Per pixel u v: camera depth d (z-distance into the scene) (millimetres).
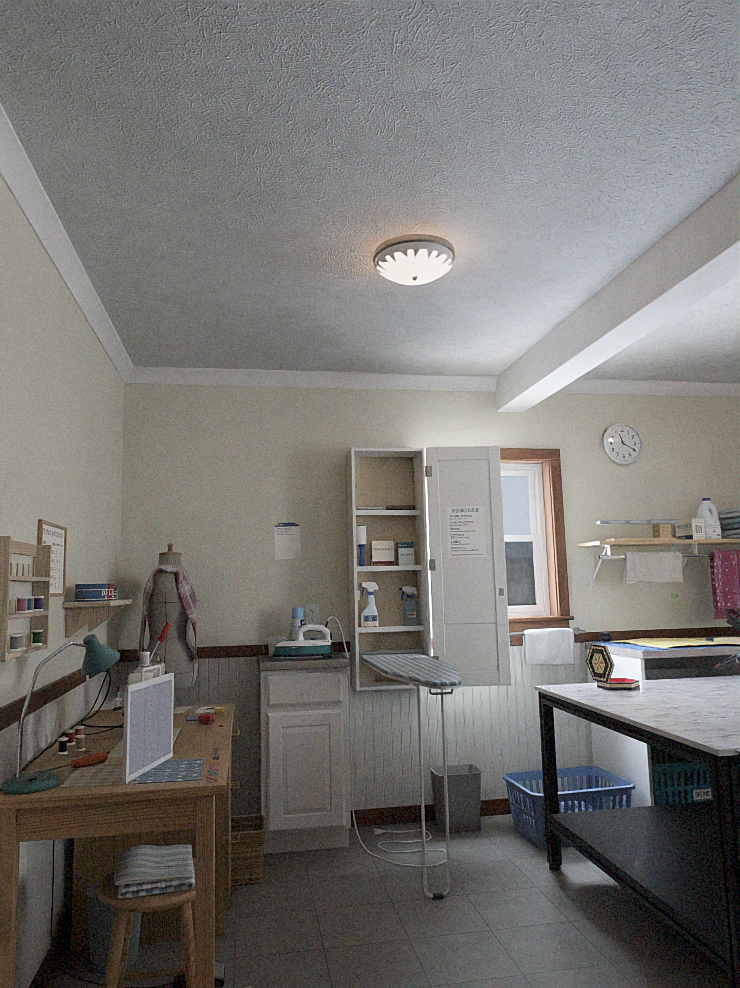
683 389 4346
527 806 3412
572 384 4216
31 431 2162
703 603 4199
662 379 4274
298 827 3299
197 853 1779
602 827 2915
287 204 2213
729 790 1965
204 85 1678
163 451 3797
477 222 2353
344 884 2985
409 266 2485
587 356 3157
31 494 2161
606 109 1800
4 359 1920
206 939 1756
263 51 1576
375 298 2958
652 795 3385
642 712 2523
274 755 3325
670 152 1988
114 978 1814
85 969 2358
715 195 2205
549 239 2482
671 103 1782
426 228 2384
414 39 1552
